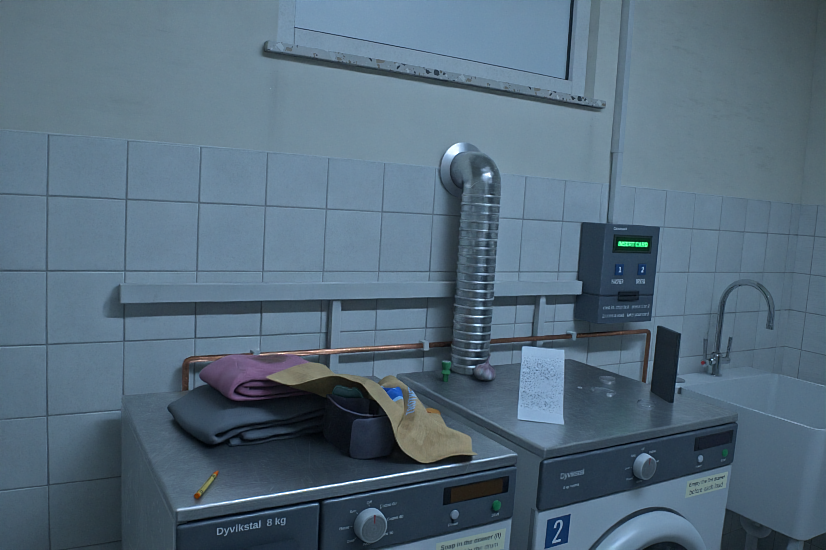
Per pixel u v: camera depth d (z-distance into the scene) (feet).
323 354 5.422
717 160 7.786
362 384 3.966
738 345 8.381
